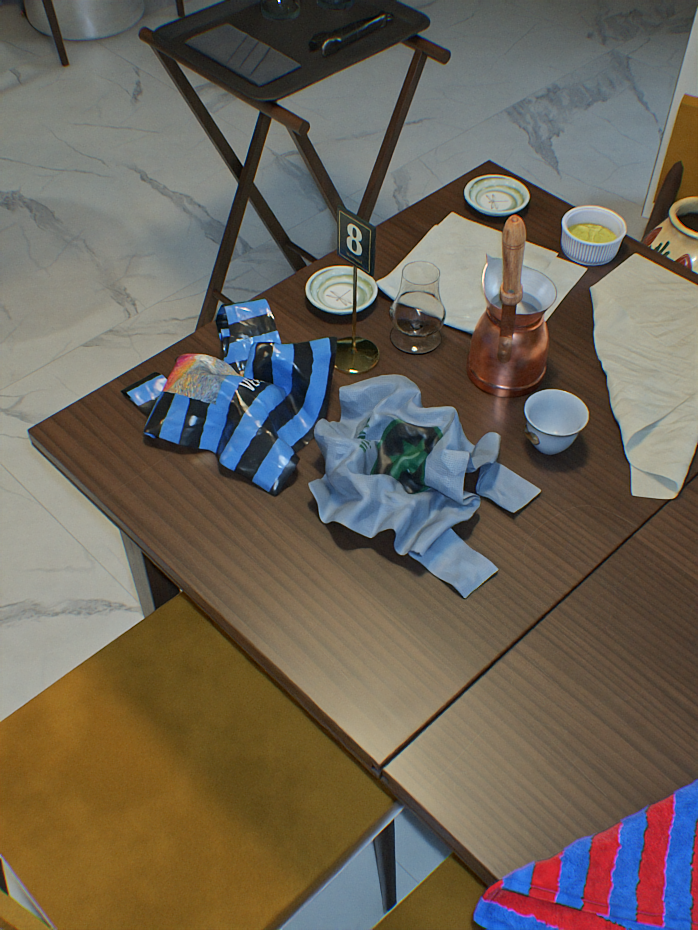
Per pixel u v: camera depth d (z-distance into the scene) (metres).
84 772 1.277
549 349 1.378
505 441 1.270
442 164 2.981
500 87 3.262
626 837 0.931
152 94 3.200
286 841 1.226
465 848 0.945
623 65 3.364
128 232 2.750
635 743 1.014
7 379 2.387
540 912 0.905
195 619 1.423
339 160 2.985
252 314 1.334
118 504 1.196
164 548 1.157
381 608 1.110
